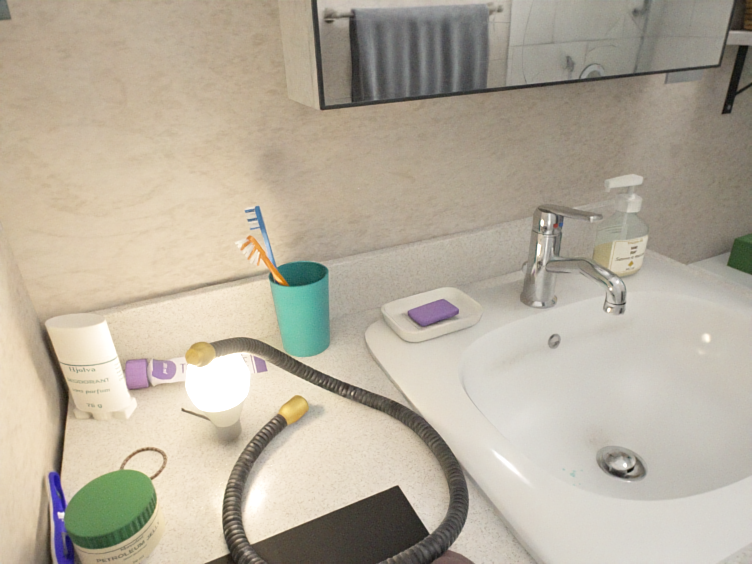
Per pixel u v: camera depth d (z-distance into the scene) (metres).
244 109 0.613
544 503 0.449
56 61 0.521
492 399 0.703
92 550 0.403
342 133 0.675
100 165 0.575
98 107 0.552
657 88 0.870
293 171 0.669
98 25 0.524
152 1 0.534
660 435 0.713
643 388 0.773
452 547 0.428
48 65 0.520
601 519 0.433
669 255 1.070
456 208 0.799
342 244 0.742
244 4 0.569
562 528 0.427
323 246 0.730
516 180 0.825
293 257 0.718
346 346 0.691
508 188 0.825
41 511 0.466
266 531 0.448
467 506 0.437
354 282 0.743
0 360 0.456
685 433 0.709
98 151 0.569
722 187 1.051
